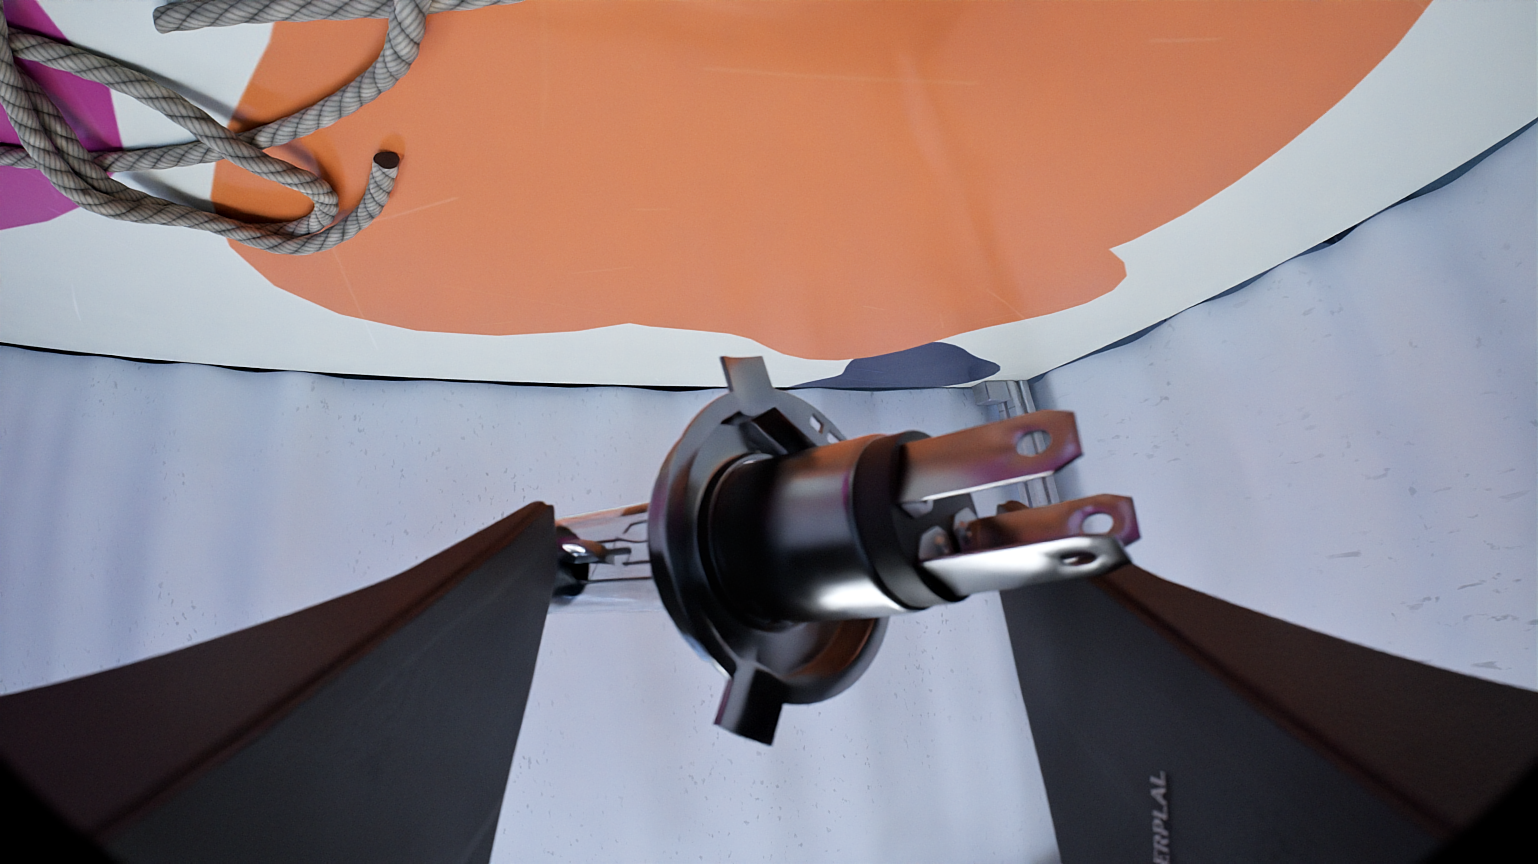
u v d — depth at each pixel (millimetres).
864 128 277
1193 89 262
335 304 404
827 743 498
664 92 247
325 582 458
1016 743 530
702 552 66
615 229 342
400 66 196
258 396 518
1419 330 362
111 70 184
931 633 585
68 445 424
